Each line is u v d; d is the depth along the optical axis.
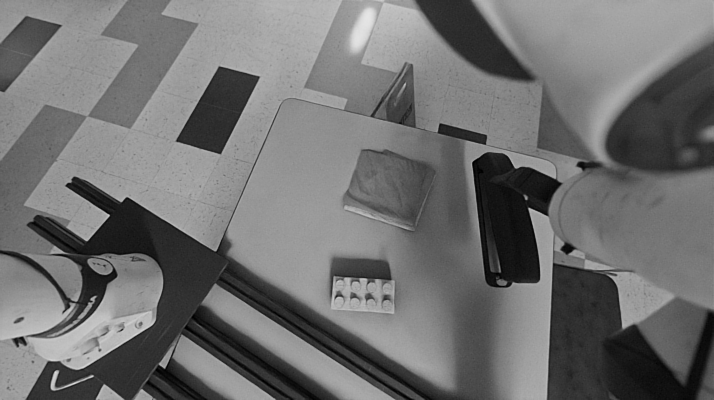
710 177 0.143
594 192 0.205
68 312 0.349
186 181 1.389
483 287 0.535
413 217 0.558
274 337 0.503
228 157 1.435
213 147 1.452
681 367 0.159
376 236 0.565
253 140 1.469
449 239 0.565
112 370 0.452
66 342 0.390
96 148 1.442
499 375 0.488
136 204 0.543
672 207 0.146
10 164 1.407
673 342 0.168
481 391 0.480
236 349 0.473
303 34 1.711
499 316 0.519
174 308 0.483
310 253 0.552
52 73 1.593
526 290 0.534
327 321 0.513
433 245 0.560
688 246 0.133
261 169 0.610
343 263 0.547
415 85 1.597
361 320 0.514
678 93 0.069
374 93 1.575
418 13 1.780
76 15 1.739
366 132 0.643
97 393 1.096
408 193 0.586
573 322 0.793
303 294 0.527
